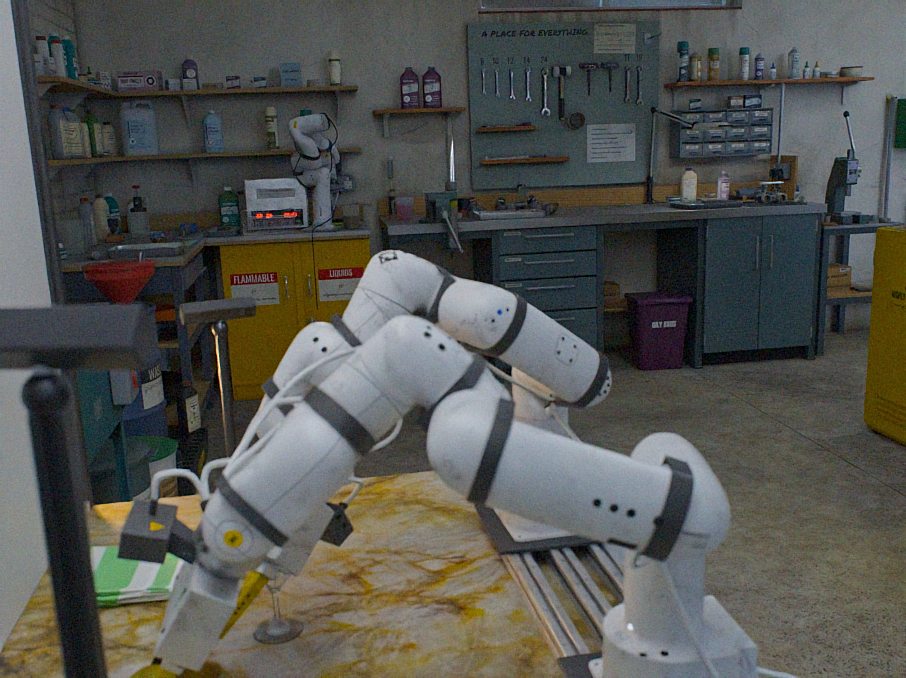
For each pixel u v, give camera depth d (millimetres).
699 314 5010
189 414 3796
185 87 4762
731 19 5316
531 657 1075
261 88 4773
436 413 812
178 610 873
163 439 3203
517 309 1108
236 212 4974
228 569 896
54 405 489
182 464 3412
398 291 1118
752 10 5324
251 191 4703
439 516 1488
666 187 5439
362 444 852
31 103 1421
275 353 4728
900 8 5462
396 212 5219
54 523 505
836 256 5745
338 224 4938
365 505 1544
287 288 4665
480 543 1383
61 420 494
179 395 3772
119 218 4817
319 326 1133
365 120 5114
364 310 1115
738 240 4932
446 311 1132
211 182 5055
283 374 1116
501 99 5171
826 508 3155
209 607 874
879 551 2823
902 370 3634
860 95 5540
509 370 4954
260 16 4911
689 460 815
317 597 1236
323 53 5002
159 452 3066
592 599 1154
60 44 3912
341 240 4656
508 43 5111
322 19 4963
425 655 1087
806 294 5064
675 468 771
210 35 4892
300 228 4869
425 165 5220
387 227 4644
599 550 1278
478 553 1350
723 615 942
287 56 4976
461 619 1166
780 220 4945
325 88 4823
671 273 5324
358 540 1409
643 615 888
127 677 1065
